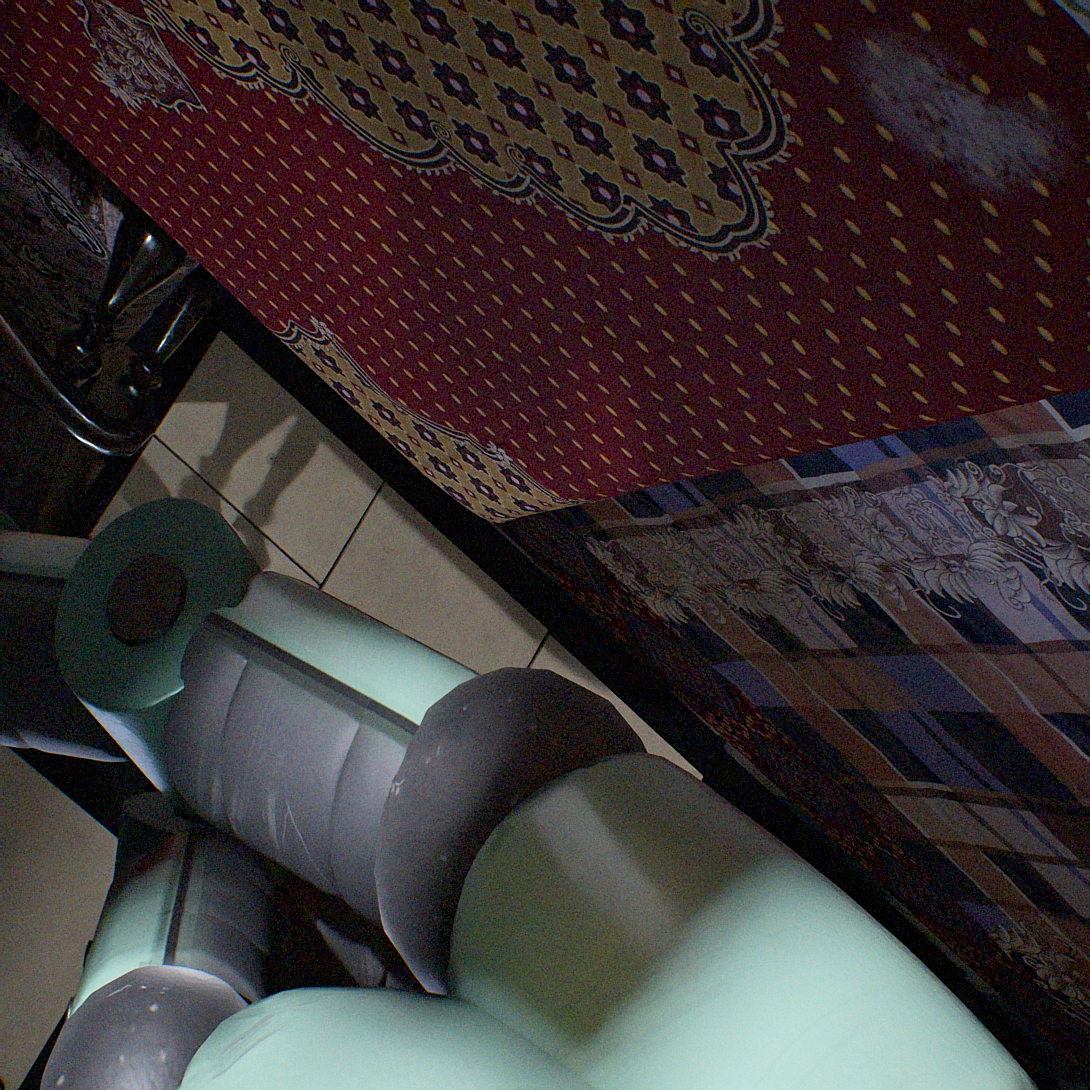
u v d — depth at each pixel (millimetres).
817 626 3249
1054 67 1000
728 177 1291
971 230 1160
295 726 133
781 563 3137
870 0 1051
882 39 1071
